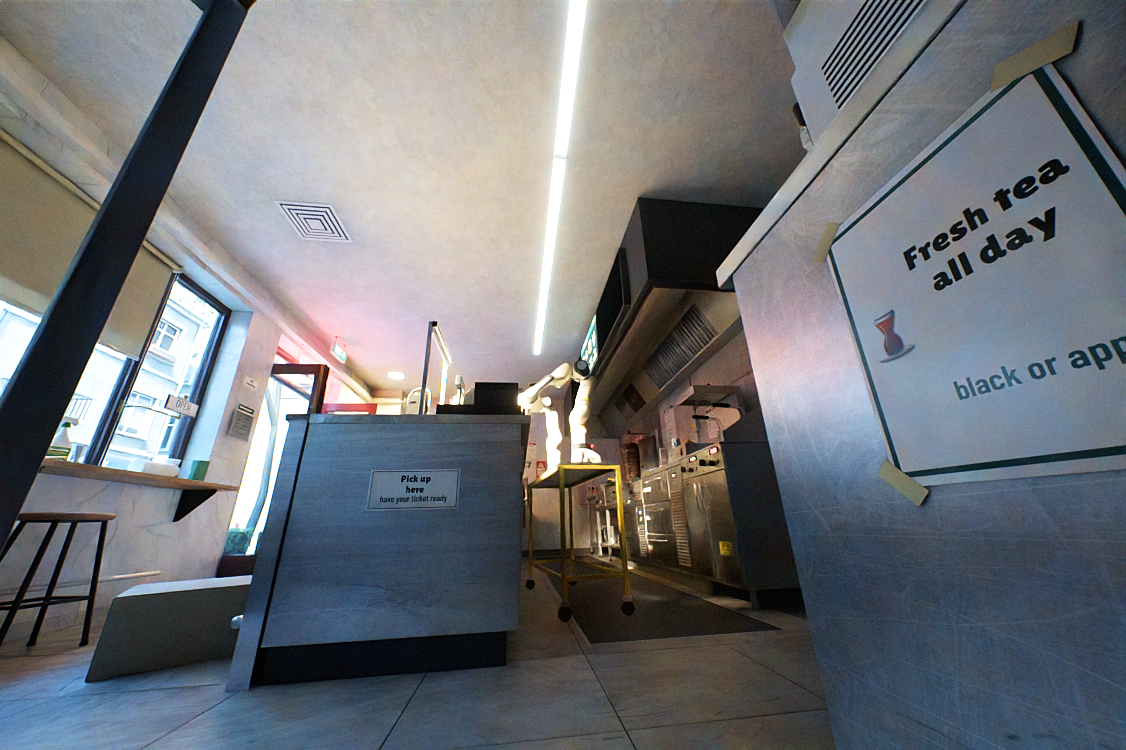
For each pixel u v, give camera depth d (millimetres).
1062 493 261
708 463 2407
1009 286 288
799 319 510
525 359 5510
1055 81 266
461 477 1490
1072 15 260
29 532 1956
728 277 682
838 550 442
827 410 461
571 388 5830
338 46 1903
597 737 852
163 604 1435
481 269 3571
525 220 3018
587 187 2742
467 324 4520
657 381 4625
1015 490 286
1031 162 278
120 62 1938
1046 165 270
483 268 3558
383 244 3221
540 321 4408
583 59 1989
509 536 1437
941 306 334
